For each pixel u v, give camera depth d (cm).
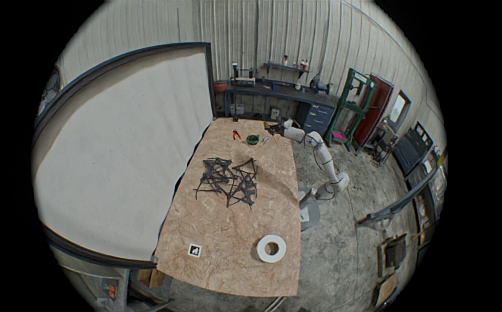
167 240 59.0
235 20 123.6
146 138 51.7
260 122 137.2
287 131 69.2
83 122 16.4
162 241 58.0
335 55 131.6
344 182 54.0
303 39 130.5
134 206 44.1
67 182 11.4
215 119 138.0
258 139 110.8
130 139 40.7
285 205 75.8
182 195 79.9
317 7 65.4
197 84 91.9
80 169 17.5
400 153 174.2
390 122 180.3
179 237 61.3
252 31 138.4
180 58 58.3
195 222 68.4
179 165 85.5
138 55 26.0
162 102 57.3
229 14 113.8
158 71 45.8
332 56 135.6
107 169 29.3
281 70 188.2
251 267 51.8
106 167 28.8
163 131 62.8
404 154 154.6
